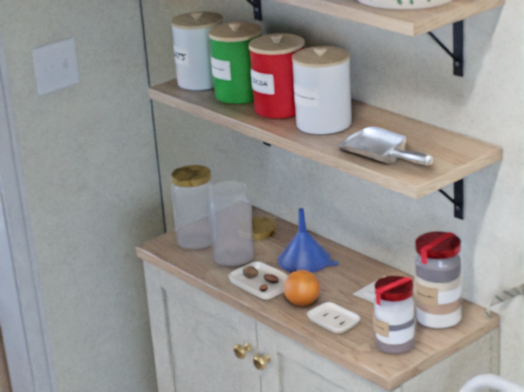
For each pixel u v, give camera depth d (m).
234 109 2.611
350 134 2.447
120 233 3.290
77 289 3.247
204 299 2.747
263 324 2.600
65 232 3.171
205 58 2.698
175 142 3.204
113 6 3.074
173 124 3.184
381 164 2.307
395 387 2.331
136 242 3.334
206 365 2.849
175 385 2.991
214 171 3.112
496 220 2.423
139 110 3.217
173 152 3.227
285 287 2.562
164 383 3.013
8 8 2.883
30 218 3.088
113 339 3.376
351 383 2.431
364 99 2.601
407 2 2.147
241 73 2.608
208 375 2.857
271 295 2.601
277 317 2.541
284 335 2.528
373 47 2.529
